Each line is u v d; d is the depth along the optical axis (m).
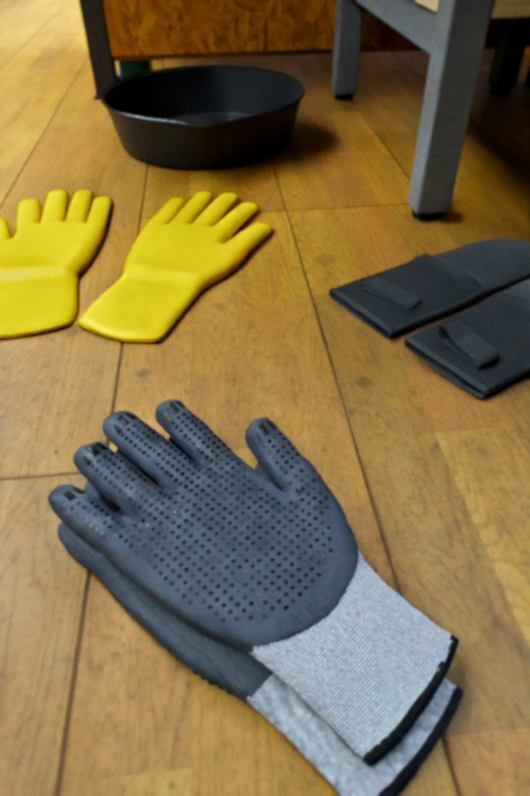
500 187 0.745
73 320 0.523
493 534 0.351
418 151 0.639
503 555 0.340
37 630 0.309
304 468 0.344
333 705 0.258
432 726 0.263
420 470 0.390
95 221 0.655
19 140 0.899
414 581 0.328
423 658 0.276
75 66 1.259
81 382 0.462
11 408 0.440
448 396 0.445
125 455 0.380
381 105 1.020
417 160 0.645
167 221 0.661
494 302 0.522
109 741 0.268
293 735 0.260
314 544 0.306
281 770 0.259
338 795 0.252
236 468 0.345
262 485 0.338
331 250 0.622
